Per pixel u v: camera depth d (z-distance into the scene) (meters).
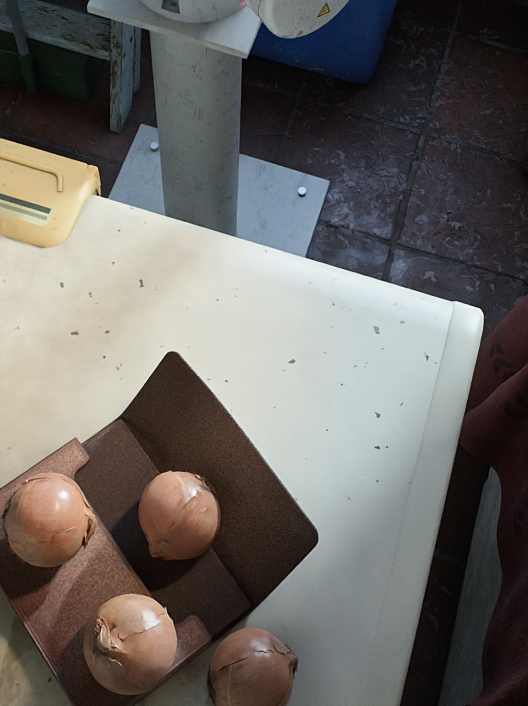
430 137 2.227
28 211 1.038
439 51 2.330
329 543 0.914
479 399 1.509
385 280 2.073
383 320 1.012
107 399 0.962
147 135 2.178
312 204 2.124
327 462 0.946
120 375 0.973
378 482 0.940
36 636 0.845
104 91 2.237
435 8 2.384
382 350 0.998
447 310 1.024
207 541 0.853
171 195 1.859
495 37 2.355
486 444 1.423
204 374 0.978
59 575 0.866
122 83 2.109
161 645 0.788
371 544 0.915
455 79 2.298
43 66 2.150
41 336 0.986
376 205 2.146
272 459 0.945
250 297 1.016
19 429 0.945
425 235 2.120
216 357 0.986
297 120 2.229
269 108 2.239
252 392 0.972
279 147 2.199
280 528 0.858
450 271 2.087
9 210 1.037
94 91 2.230
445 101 2.270
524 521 1.282
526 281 2.088
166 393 0.915
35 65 2.154
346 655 0.873
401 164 2.193
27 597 0.857
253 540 0.876
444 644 1.770
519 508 1.310
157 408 0.924
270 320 1.006
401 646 0.878
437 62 2.316
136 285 1.015
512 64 2.324
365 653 0.875
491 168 2.200
